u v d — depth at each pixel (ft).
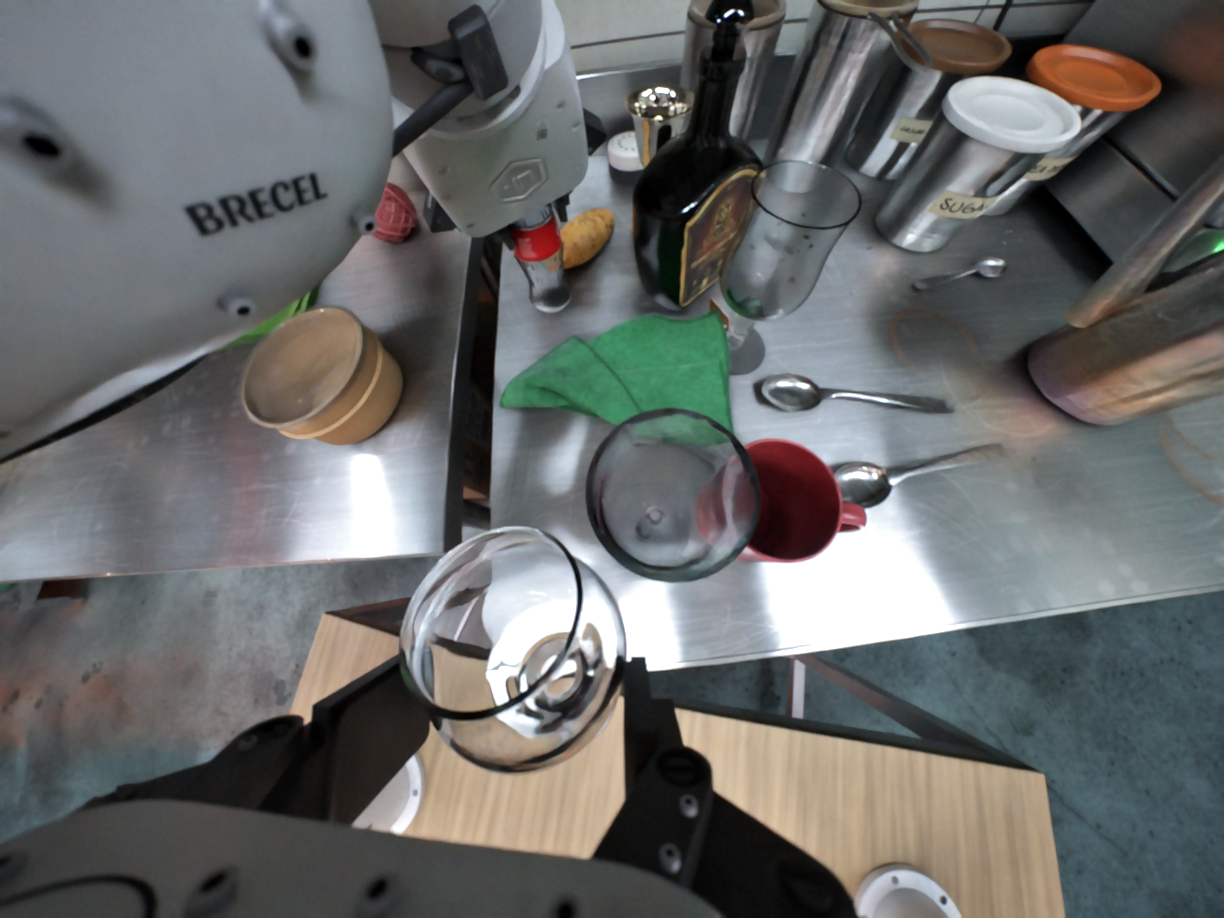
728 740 1.214
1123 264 0.749
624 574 0.905
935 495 0.898
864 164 1.342
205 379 1.286
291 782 0.187
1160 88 0.846
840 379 1.044
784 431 1.001
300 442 1.134
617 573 0.907
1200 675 2.747
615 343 1.119
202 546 1.029
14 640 3.839
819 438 0.985
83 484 1.163
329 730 0.214
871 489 0.915
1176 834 2.401
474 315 1.394
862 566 0.856
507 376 1.145
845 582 0.847
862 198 1.323
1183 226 0.646
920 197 1.054
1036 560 0.816
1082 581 0.787
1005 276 1.136
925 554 0.849
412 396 1.154
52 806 3.147
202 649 3.625
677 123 0.891
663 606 0.869
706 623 0.846
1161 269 0.712
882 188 1.338
